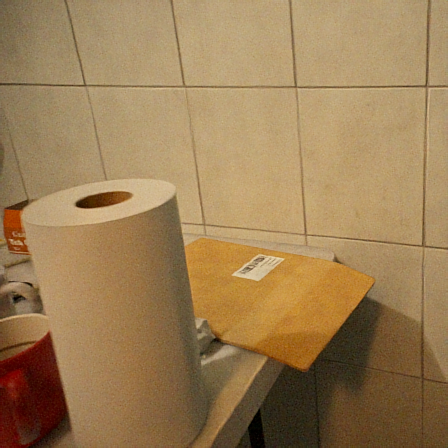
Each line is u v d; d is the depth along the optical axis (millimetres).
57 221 349
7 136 956
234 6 728
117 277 360
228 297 664
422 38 658
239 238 862
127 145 875
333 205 782
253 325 597
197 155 835
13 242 836
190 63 782
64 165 936
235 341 567
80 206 395
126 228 354
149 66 808
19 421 403
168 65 796
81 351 374
